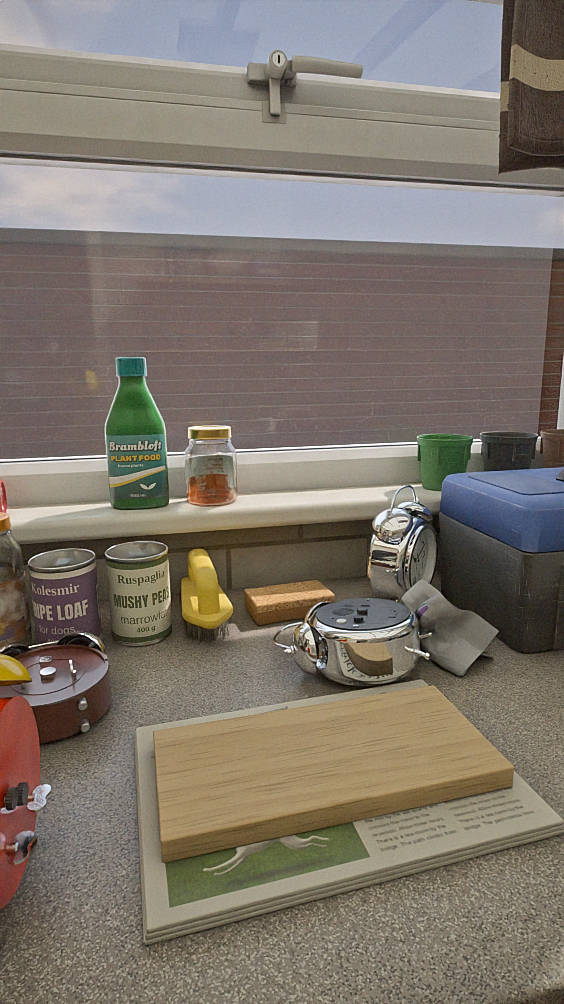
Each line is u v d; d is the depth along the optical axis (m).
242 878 0.357
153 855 0.375
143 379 0.757
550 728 0.521
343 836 0.388
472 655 0.614
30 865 0.383
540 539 0.619
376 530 0.736
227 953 0.323
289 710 0.502
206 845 0.373
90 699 0.522
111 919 0.344
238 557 0.868
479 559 0.716
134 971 0.314
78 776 0.467
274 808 0.390
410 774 0.421
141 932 0.336
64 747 0.504
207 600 0.689
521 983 0.305
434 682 0.600
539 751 0.490
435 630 0.633
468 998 0.298
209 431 0.769
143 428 0.754
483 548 0.704
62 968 0.316
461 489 0.748
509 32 0.527
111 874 0.375
